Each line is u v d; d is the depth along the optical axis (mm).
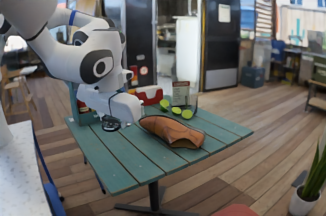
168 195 1486
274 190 1448
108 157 768
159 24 5483
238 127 1004
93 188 1514
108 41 502
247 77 4207
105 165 719
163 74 5141
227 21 3572
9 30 613
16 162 681
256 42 4265
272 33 4928
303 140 2170
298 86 4357
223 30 3605
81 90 702
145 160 759
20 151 761
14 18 256
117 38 526
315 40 3941
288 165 1742
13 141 832
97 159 751
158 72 5478
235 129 985
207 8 3306
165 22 5260
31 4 252
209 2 3285
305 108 2939
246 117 2827
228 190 1513
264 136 2308
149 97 1284
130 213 1292
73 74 454
